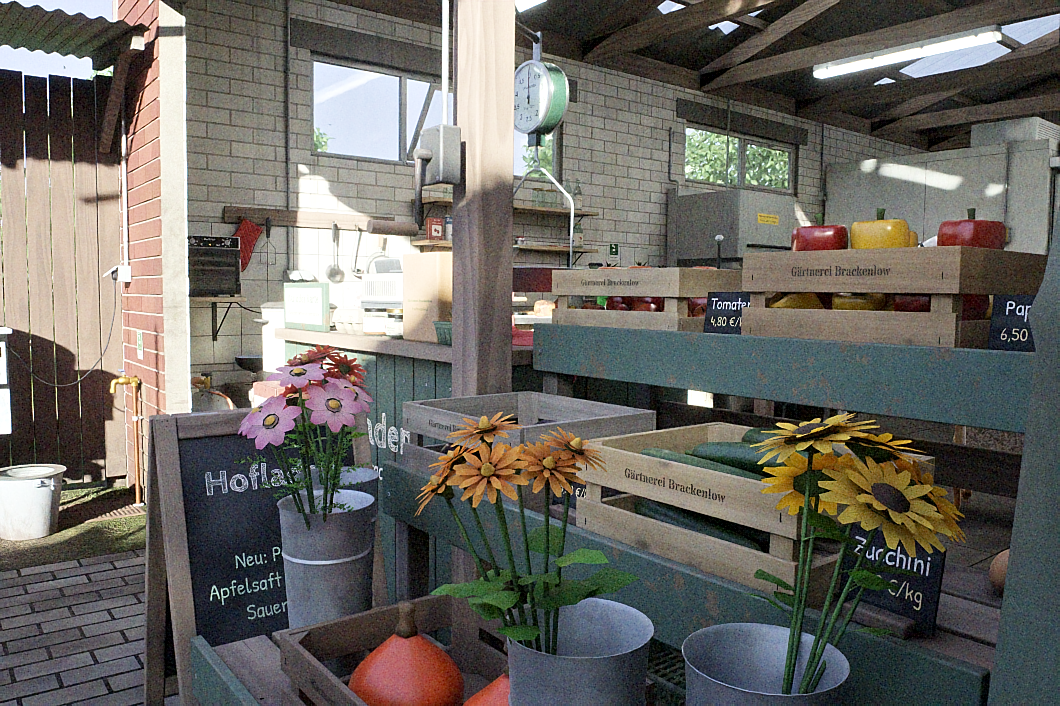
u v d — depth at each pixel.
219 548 1.546
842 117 7.930
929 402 0.993
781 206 6.148
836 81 7.091
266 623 1.575
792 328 1.185
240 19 4.303
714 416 1.665
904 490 0.633
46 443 3.875
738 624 0.719
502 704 0.881
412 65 4.959
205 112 4.227
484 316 1.562
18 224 3.736
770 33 6.047
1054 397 0.306
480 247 1.545
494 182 1.554
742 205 5.855
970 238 1.114
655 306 1.490
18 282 3.754
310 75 4.612
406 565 1.424
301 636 1.011
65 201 3.852
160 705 1.734
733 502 0.863
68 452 3.938
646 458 0.963
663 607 0.904
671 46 6.361
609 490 1.288
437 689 0.966
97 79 3.948
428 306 1.975
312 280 4.658
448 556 1.906
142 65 3.533
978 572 0.941
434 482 0.664
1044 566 0.297
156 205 3.415
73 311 3.909
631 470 0.983
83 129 3.876
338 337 2.266
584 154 5.877
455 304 1.605
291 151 4.534
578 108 5.814
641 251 6.298
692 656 0.689
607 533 1.022
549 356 1.580
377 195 4.883
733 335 1.229
